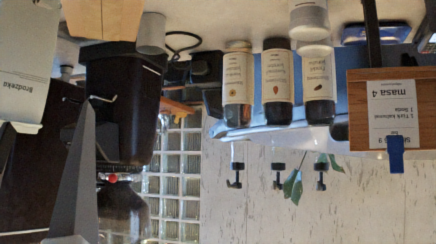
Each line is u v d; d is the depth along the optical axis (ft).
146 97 2.572
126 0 1.121
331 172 8.114
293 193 7.924
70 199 0.405
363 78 1.605
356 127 1.620
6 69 1.457
